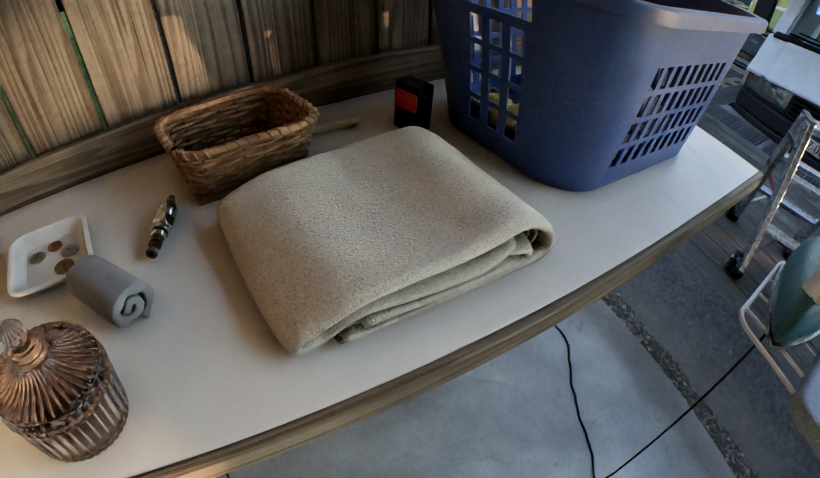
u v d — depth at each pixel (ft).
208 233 1.677
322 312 1.117
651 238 1.037
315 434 1.116
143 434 1.196
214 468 1.110
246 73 2.006
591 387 3.211
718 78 0.766
